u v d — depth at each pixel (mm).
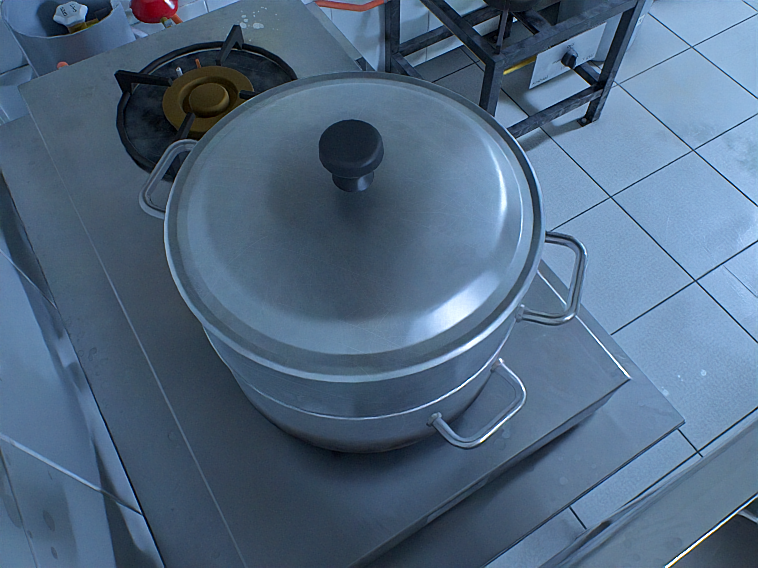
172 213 445
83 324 754
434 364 389
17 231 847
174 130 782
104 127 786
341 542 546
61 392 649
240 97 764
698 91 1855
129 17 1109
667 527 449
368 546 544
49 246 809
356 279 394
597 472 664
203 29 875
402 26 1760
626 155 1736
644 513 452
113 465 694
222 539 634
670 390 1400
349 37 1685
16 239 816
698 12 2029
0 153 887
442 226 411
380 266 396
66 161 759
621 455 673
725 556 672
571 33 1412
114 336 745
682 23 2003
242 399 610
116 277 678
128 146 755
